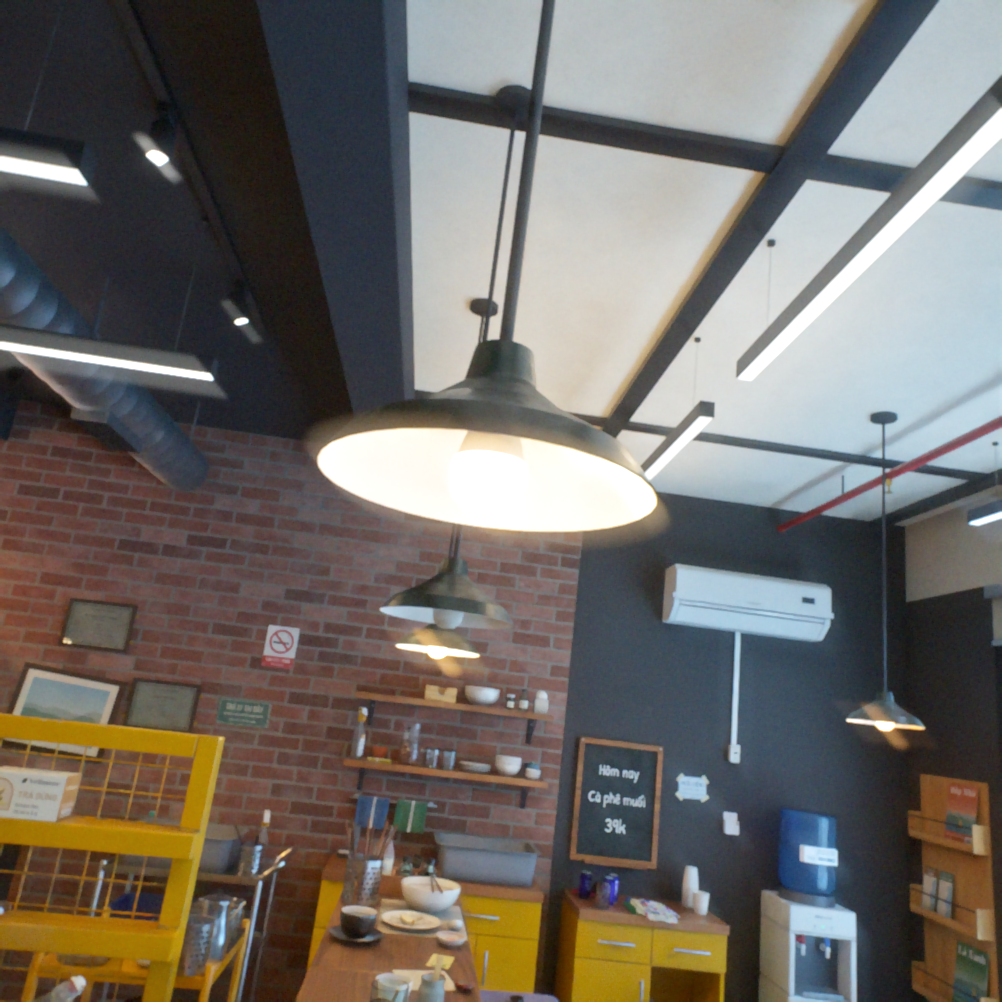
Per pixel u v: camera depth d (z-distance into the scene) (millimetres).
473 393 543
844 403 3174
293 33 1412
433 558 4388
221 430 4438
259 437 4450
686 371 3058
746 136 1848
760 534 4612
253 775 4033
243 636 4189
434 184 2145
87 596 4158
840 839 4250
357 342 2590
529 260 2444
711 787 4245
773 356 2115
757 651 4446
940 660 4230
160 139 1920
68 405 4360
